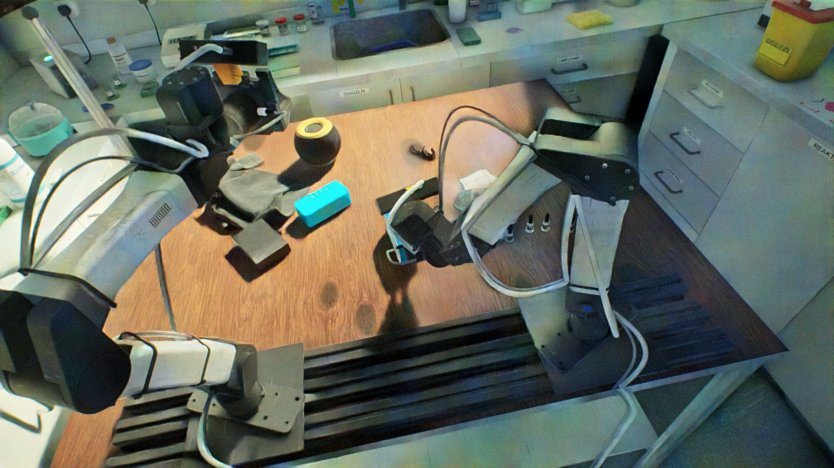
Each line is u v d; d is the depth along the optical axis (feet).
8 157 3.577
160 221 1.607
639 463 4.269
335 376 2.523
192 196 1.716
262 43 1.898
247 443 2.284
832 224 3.757
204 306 3.151
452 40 5.463
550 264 3.110
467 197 3.412
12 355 1.288
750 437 4.605
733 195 4.758
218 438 2.318
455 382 2.563
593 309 2.192
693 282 2.886
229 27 6.384
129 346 1.499
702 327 2.654
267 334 2.928
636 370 2.199
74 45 6.220
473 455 4.068
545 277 3.033
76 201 3.919
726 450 4.542
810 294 4.077
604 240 1.925
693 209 5.415
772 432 4.618
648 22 5.267
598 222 1.861
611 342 2.482
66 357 1.244
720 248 5.089
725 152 4.759
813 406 4.262
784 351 2.500
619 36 5.242
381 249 3.375
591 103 5.971
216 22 6.310
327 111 5.417
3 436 2.942
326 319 2.967
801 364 4.308
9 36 6.092
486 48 5.201
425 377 2.472
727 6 5.368
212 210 3.918
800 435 4.572
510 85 4.984
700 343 2.470
